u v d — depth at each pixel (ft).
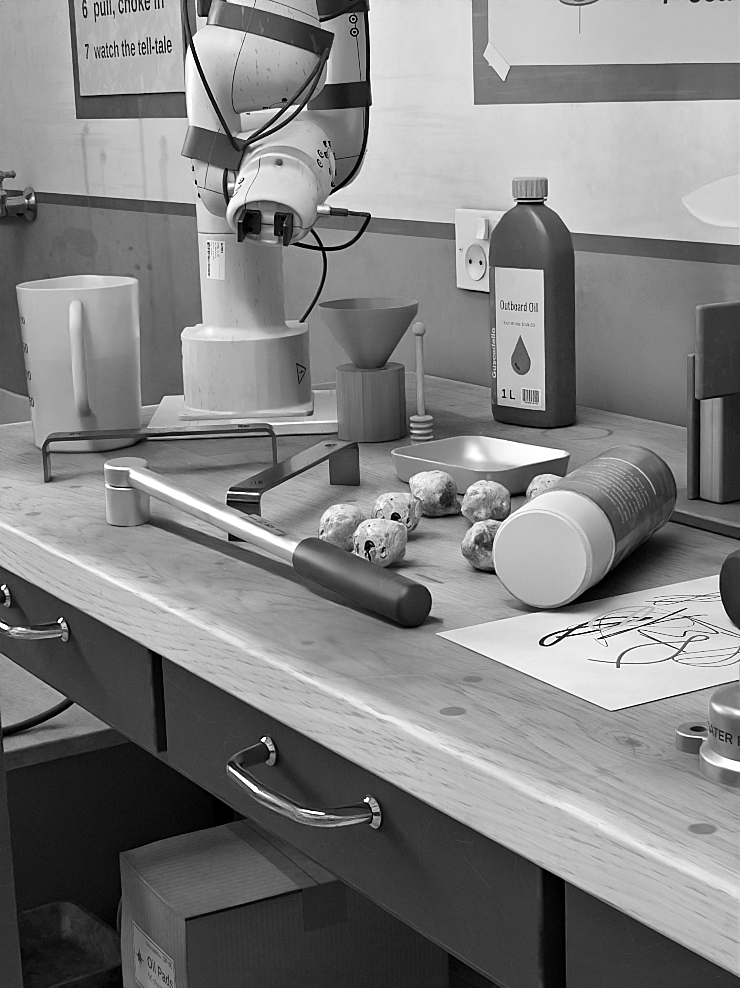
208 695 4.121
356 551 4.019
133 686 4.489
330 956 6.100
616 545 3.718
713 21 5.262
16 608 5.137
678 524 4.330
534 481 4.393
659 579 3.864
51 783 7.855
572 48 5.821
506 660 3.349
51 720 6.580
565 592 3.605
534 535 3.607
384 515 4.232
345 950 6.124
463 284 6.477
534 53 5.991
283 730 3.827
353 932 6.126
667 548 4.116
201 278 5.767
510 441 4.985
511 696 3.160
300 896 6.008
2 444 5.648
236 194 5.043
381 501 4.251
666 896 2.500
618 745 2.907
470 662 3.351
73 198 9.433
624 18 5.588
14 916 5.996
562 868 2.703
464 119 6.384
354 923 6.122
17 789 7.775
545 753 2.886
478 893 3.261
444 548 4.187
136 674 4.462
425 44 6.522
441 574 3.965
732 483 4.350
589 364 5.981
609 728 2.984
